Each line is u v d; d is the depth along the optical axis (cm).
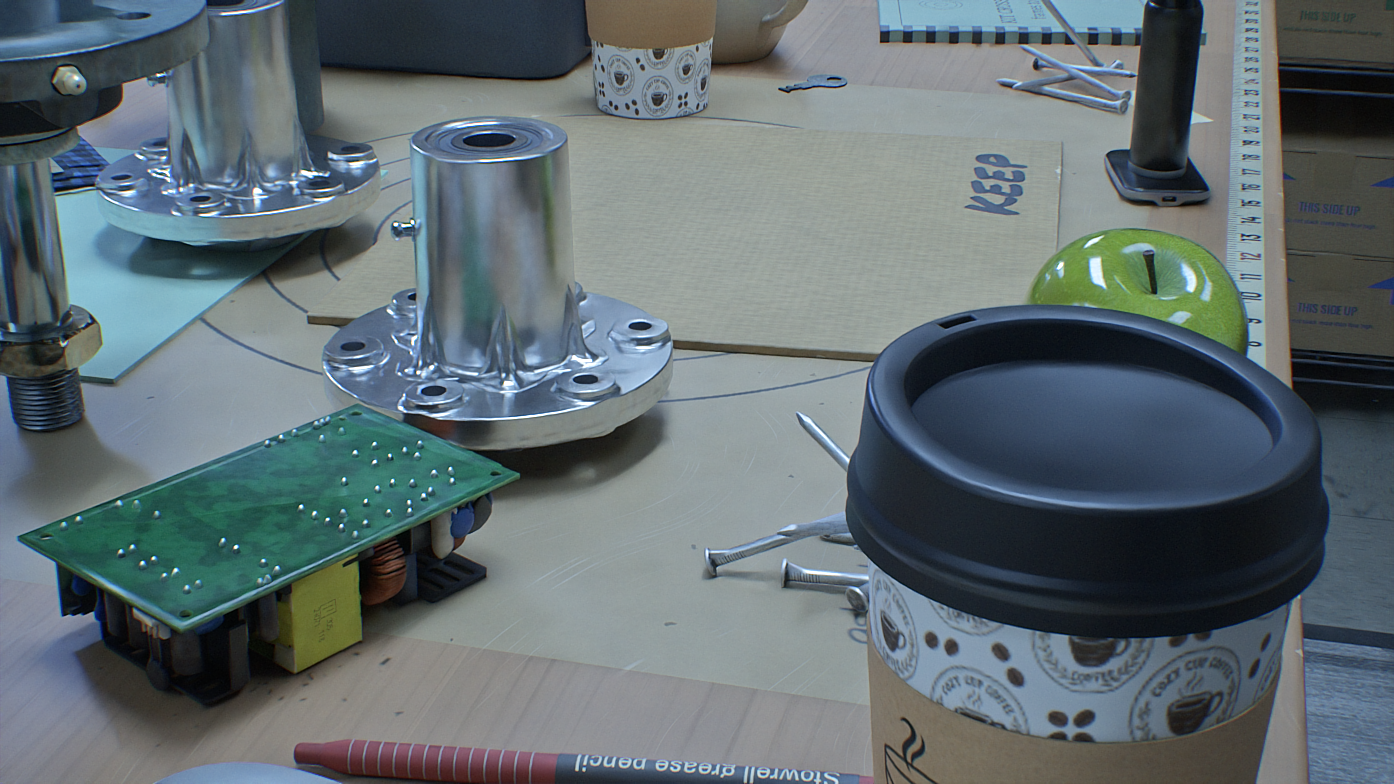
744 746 53.3
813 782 50.3
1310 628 225.3
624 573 61.9
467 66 115.9
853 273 85.1
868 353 77.2
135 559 55.8
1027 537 33.3
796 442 70.7
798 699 55.4
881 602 36.9
